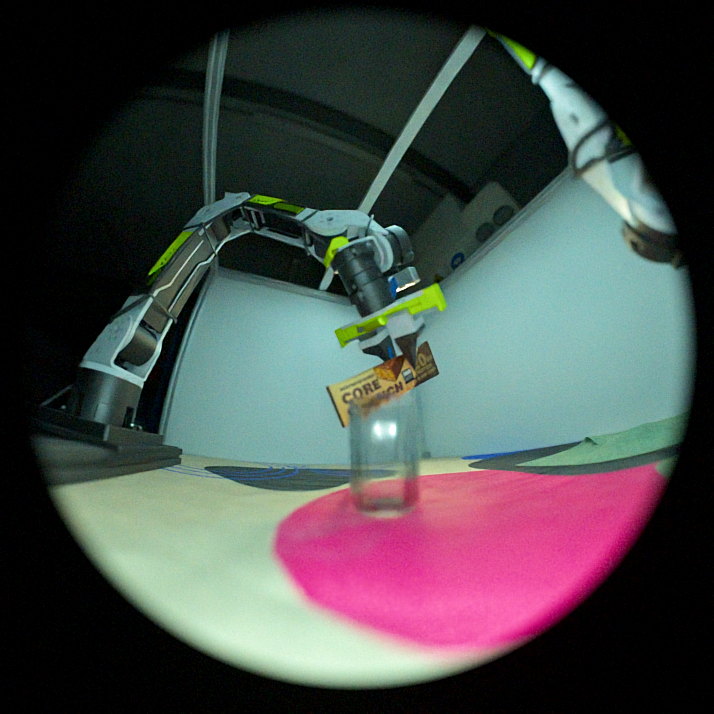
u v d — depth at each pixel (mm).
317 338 921
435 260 1180
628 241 99
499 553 66
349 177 1816
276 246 2547
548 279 516
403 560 76
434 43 762
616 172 82
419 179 1815
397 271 358
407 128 412
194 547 69
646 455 107
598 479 110
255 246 2513
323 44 800
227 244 2427
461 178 1756
